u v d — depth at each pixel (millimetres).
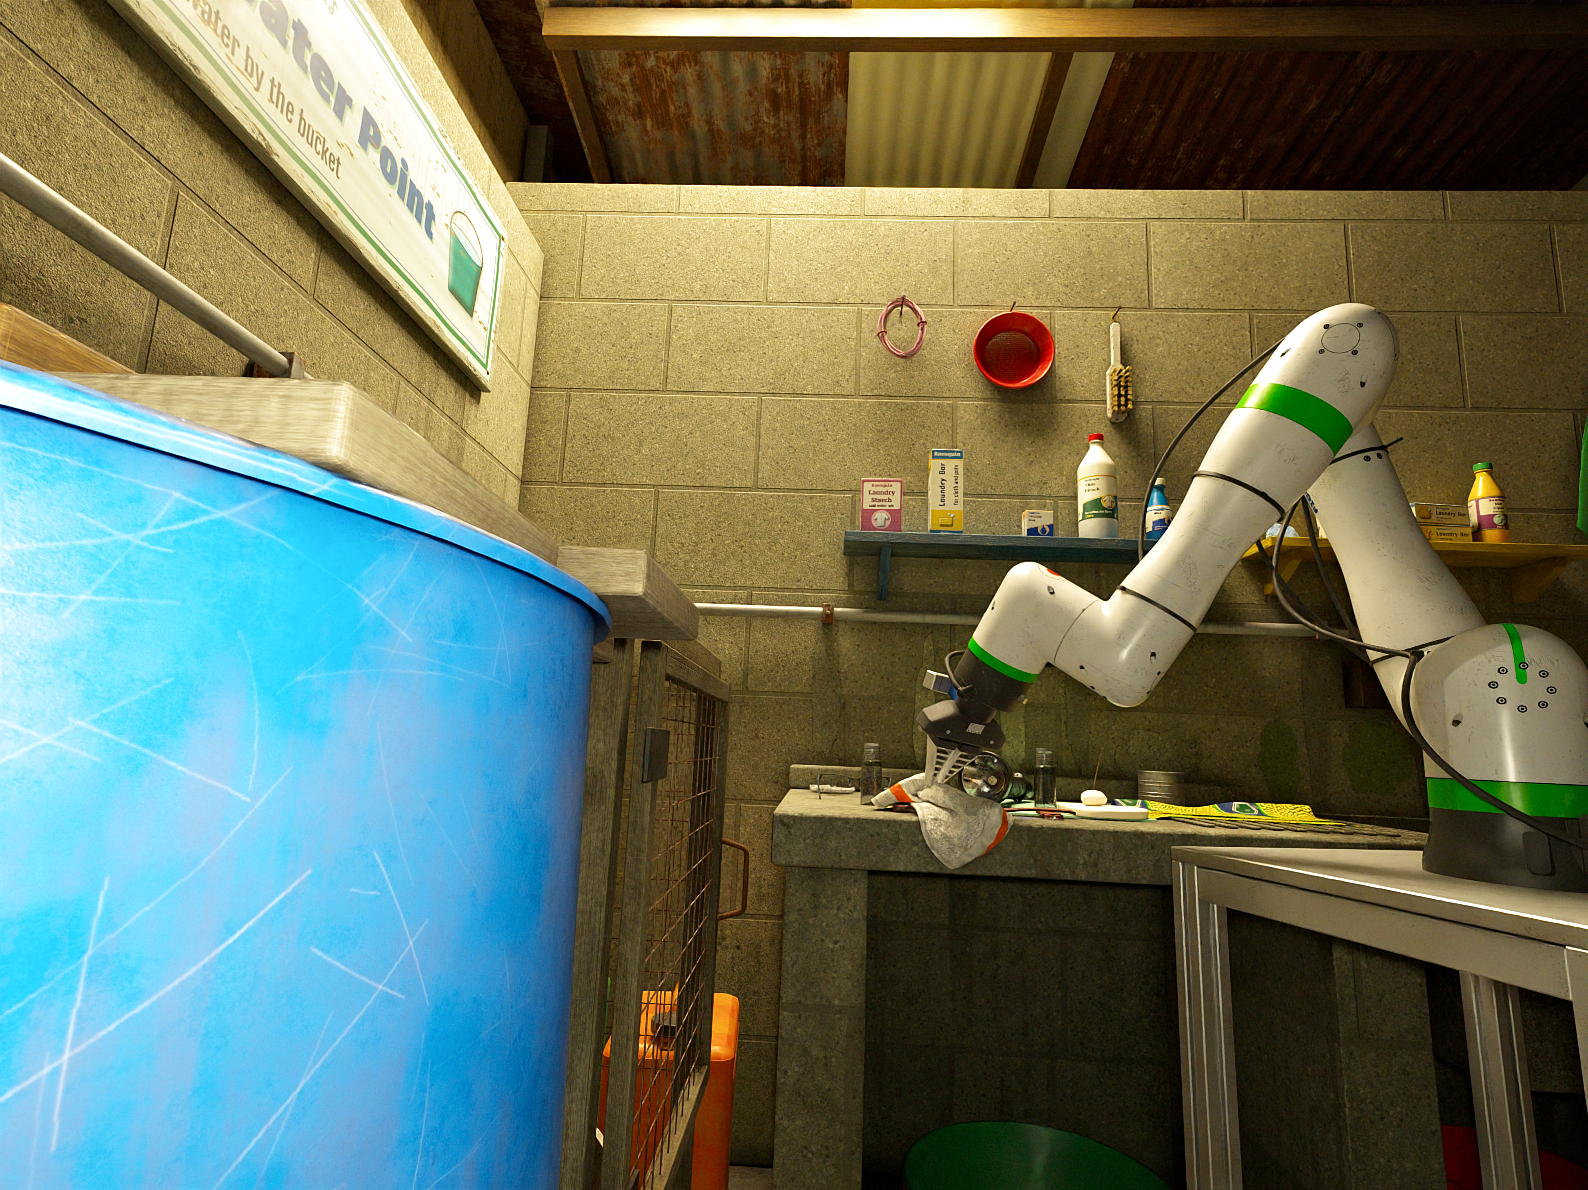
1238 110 2405
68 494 127
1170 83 2333
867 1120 1610
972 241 1940
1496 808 774
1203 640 1753
